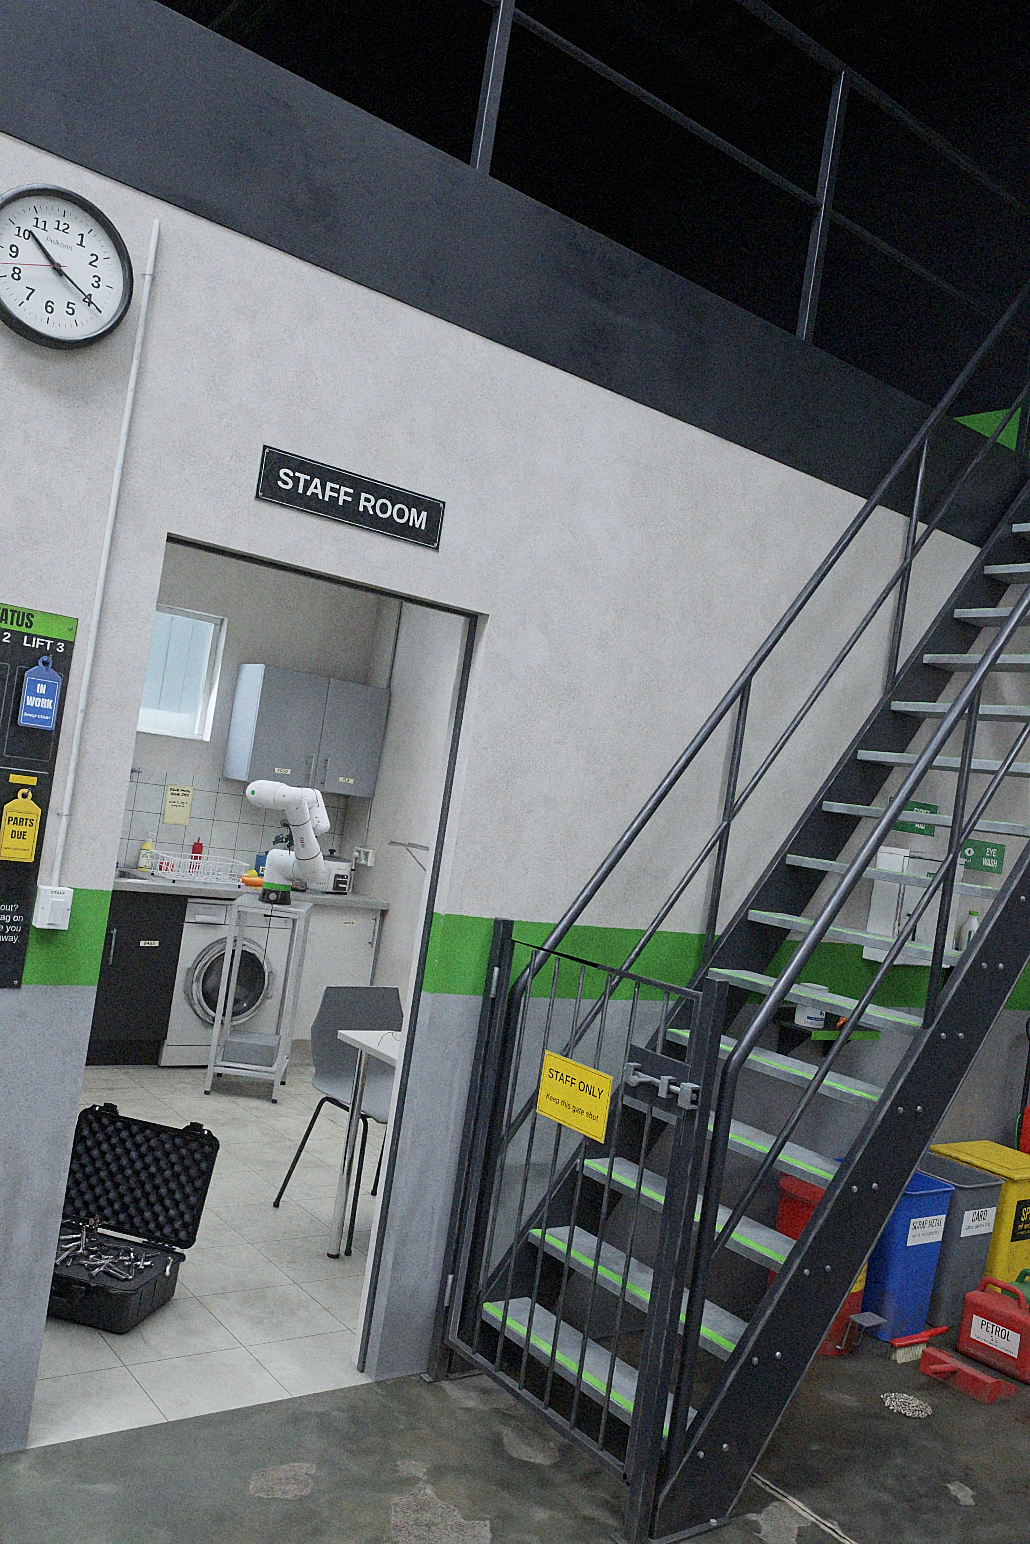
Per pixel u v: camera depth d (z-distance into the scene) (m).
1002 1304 4.026
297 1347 3.435
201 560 6.649
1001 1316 3.991
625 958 3.733
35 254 2.558
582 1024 3.602
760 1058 3.528
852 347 6.611
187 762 6.691
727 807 3.887
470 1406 3.251
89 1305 3.365
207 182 2.780
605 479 3.541
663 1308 2.744
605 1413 2.864
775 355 3.911
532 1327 3.337
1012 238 5.928
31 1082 2.707
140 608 2.769
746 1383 2.907
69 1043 2.750
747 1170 4.140
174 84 2.719
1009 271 5.918
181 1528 2.565
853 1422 3.485
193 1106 5.592
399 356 3.111
